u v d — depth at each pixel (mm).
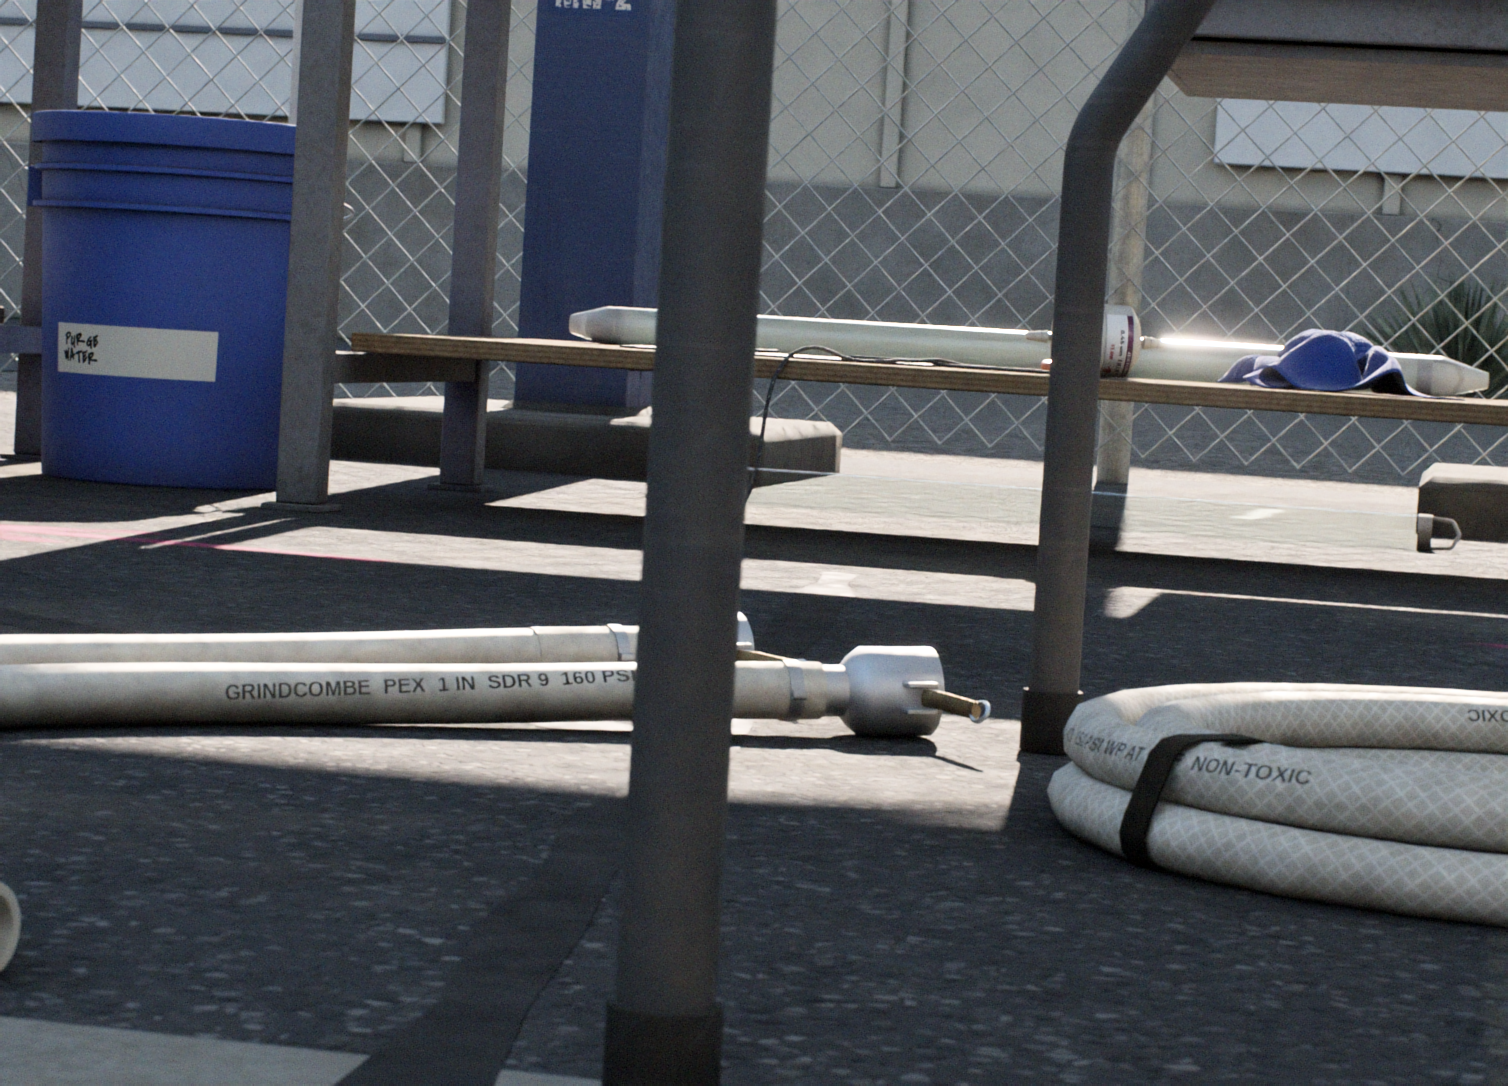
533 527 3234
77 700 1562
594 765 1554
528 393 4598
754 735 1705
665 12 4632
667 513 851
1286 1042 1022
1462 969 1164
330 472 4023
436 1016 982
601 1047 956
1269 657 2326
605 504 3702
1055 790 1437
